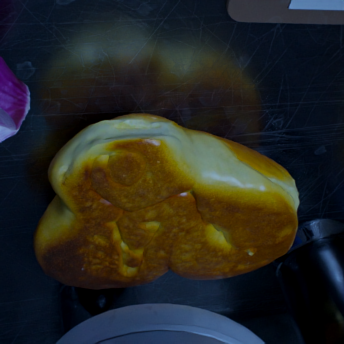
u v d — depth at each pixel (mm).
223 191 387
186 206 395
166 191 384
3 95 318
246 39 388
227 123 432
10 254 478
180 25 372
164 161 367
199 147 385
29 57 367
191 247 425
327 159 476
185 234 415
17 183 431
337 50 408
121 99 400
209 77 402
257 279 565
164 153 364
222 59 395
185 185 381
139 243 419
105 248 422
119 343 166
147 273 447
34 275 500
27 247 476
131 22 364
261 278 565
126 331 171
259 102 425
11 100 324
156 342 163
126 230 411
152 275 451
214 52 390
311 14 382
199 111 419
